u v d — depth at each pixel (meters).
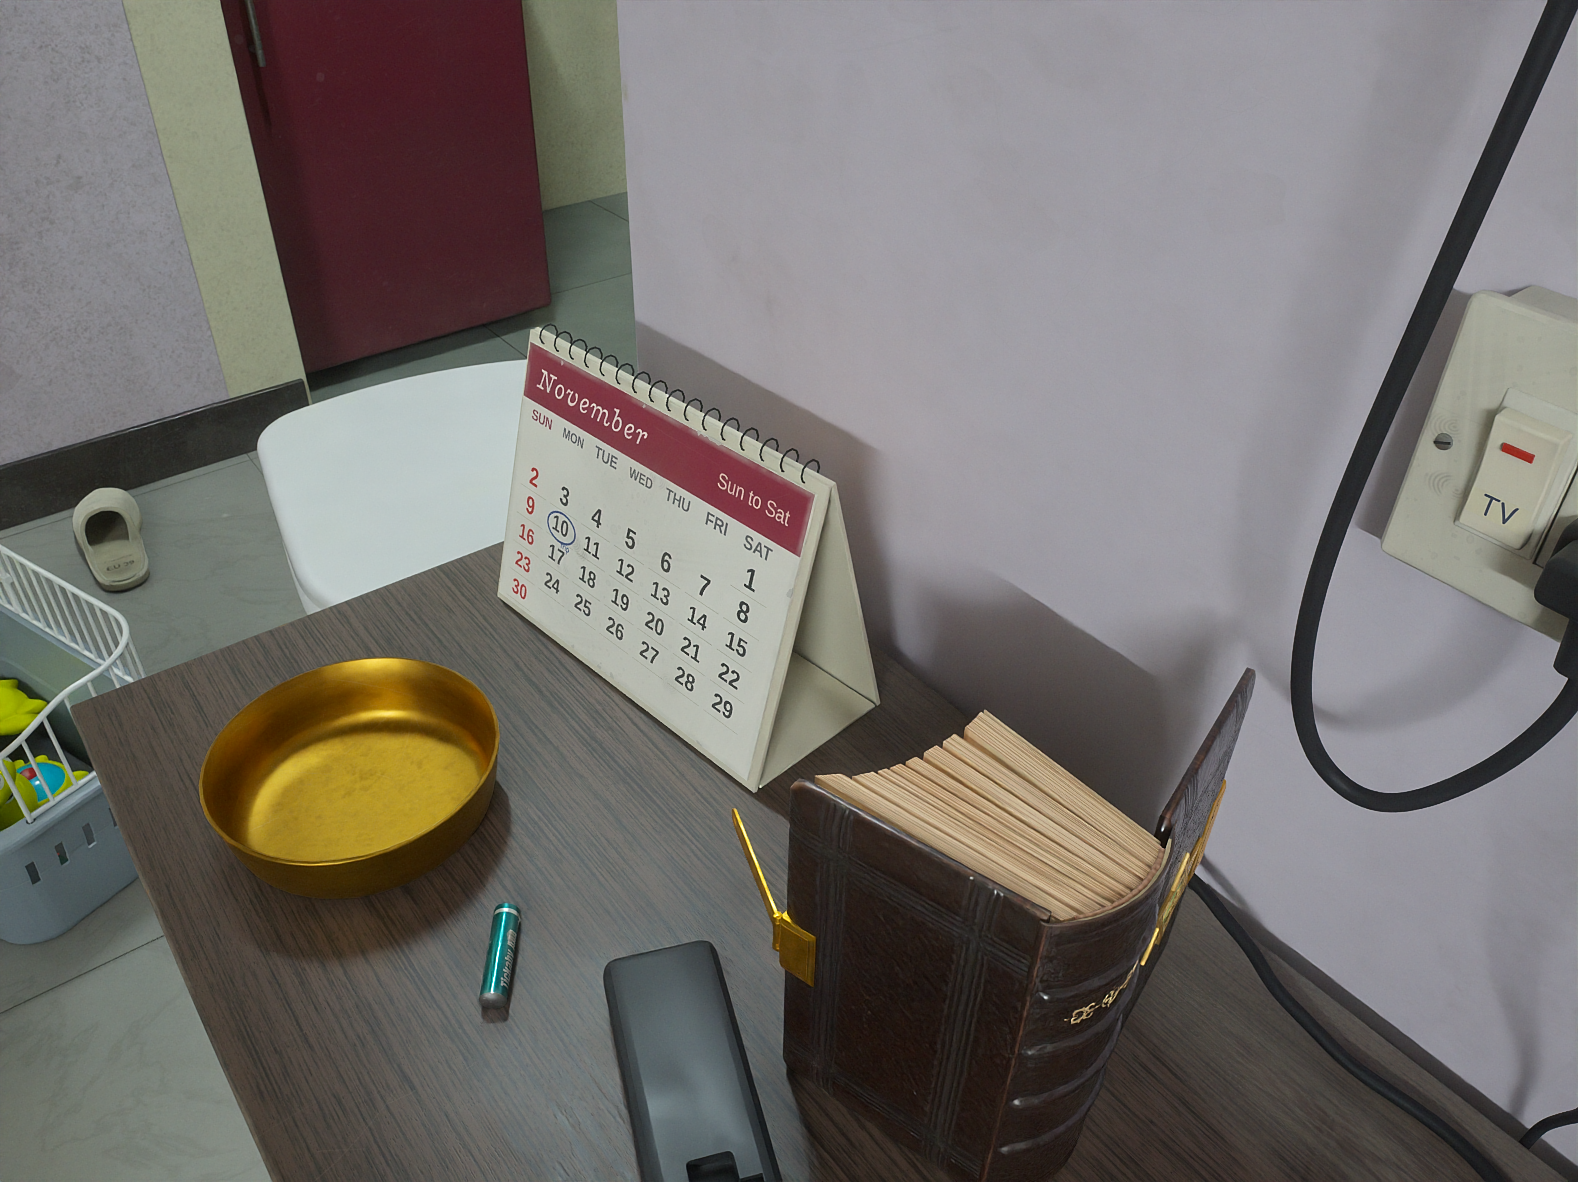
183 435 1.902
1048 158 0.445
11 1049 1.099
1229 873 0.504
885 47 0.490
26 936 1.174
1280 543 0.424
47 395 1.754
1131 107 0.408
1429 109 0.330
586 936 0.480
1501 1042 0.422
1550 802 0.375
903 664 0.645
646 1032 0.420
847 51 0.509
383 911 0.488
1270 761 0.464
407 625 0.639
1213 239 0.402
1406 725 0.409
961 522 0.563
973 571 0.569
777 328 0.626
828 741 0.572
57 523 1.811
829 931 0.370
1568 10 0.228
